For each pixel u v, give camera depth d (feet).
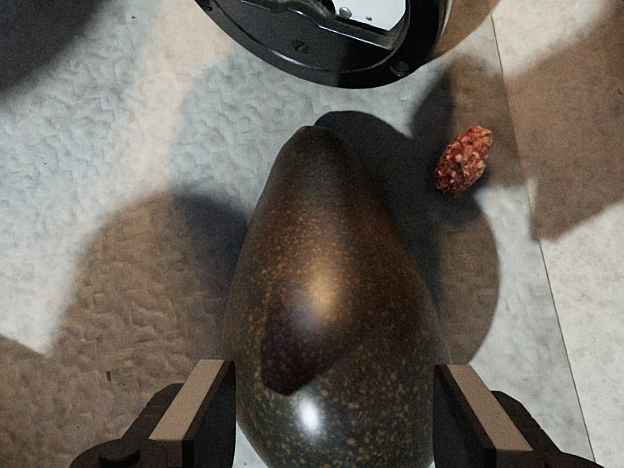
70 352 0.695
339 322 0.455
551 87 0.667
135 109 0.707
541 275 0.651
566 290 0.651
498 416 0.304
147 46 0.710
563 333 0.649
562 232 0.656
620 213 0.652
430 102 0.674
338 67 0.627
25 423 0.694
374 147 0.677
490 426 0.292
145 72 0.708
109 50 0.714
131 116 0.706
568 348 0.648
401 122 0.676
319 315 0.458
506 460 0.270
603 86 0.662
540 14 0.673
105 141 0.707
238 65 0.698
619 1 0.667
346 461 0.443
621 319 0.645
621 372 0.641
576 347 0.647
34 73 0.721
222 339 0.525
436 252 0.663
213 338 0.680
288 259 0.494
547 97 0.667
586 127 0.661
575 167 0.659
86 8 0.720
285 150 0.603
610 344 0.644
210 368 0.369
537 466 0.250
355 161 0.589
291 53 0.642
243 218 0.686
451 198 0.665
